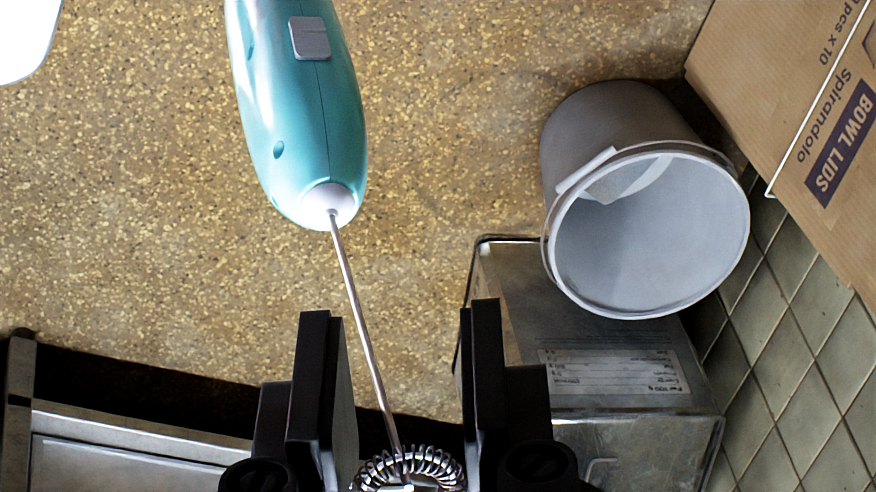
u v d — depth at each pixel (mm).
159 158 1987
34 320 2100
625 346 1938
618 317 1929
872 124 1663
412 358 2204
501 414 255
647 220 2048
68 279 2070
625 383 1880
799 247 1919
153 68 1919
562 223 2009
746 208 1863
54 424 1990
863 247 1654
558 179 1894
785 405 1867
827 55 1741
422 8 1916
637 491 1905
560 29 1952
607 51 1976
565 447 250
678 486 1909
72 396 2176
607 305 1937
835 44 1731
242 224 2054
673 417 1838
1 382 2150
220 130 1976
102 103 1937
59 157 1970
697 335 2111
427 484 2115
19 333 2091
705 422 1856
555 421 1827
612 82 1987
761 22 1854
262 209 2045
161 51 1908
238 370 2182
